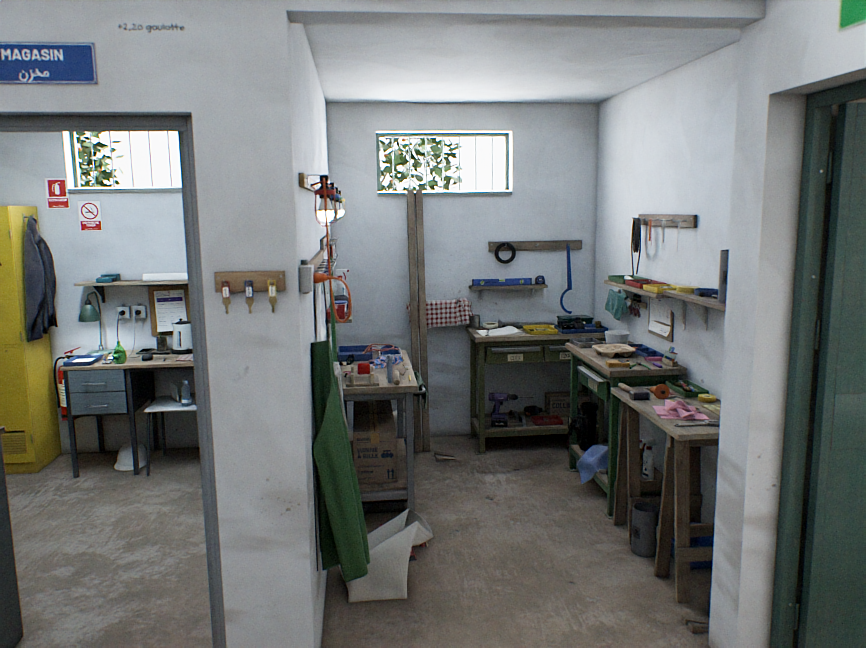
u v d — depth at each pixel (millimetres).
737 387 2572
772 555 2593
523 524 3957
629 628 2970
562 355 5027
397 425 4866
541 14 2257
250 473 2389
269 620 2478
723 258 3210
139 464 4931
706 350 3725
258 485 2398
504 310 5422
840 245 2343
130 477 4739
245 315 2305
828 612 2562
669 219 4074
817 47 2074
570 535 3817
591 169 5323
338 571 3470
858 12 1896
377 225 5220
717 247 3579
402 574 3205
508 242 5323
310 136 3194
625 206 4788
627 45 3381
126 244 5053
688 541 3144
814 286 2408
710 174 3628
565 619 3041
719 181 3540
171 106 2181
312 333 2933
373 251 5247
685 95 3875
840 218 2327
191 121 2270
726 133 3459
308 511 2455
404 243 5262
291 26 2358
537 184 5298
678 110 3964
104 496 4427
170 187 5047
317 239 3503
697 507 3732
